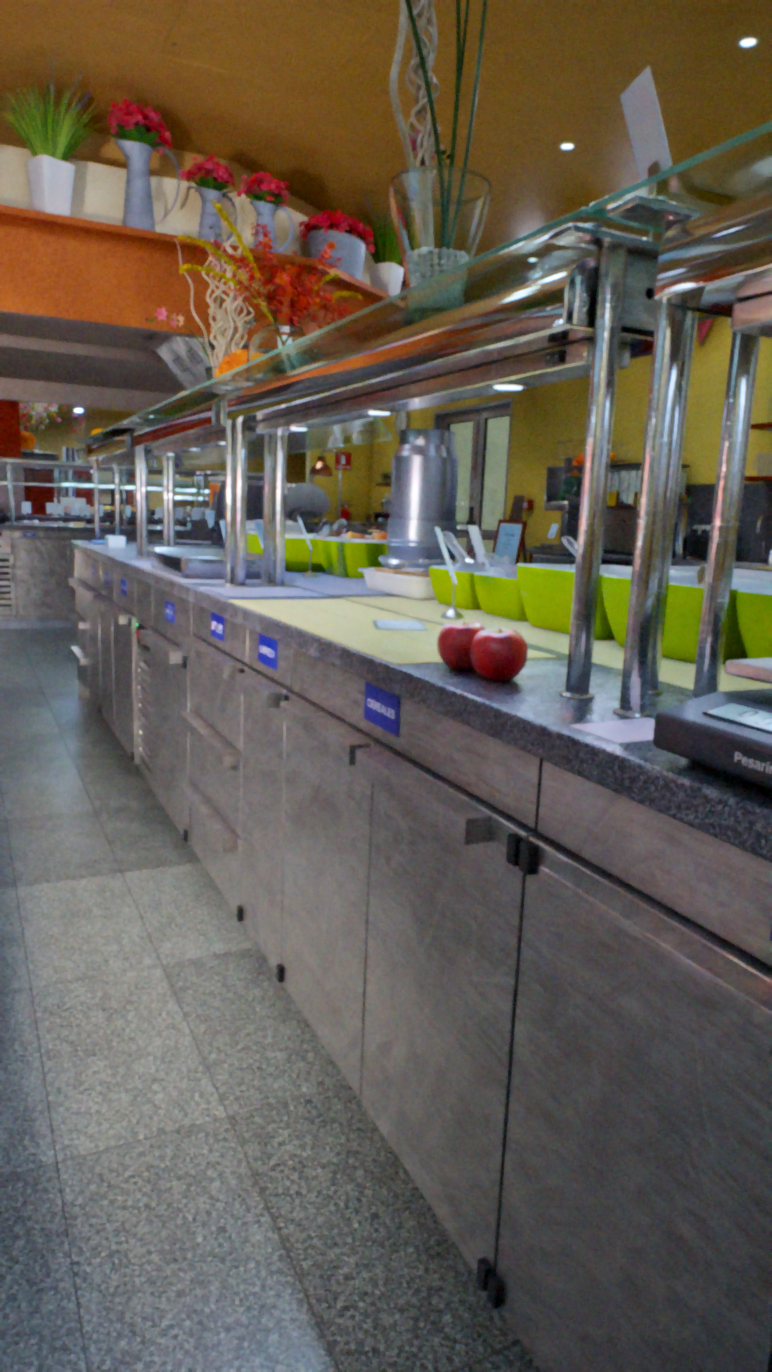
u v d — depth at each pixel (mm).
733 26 3172
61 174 3752
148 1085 1703
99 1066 1754
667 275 847
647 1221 850
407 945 1300
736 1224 748
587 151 4292
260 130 4205
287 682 1766
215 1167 1499
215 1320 1217
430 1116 1260
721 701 797
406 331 1347
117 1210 1399
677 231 840
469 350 1176
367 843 1414
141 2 3173
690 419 6043
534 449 7688
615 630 1504
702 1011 771
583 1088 931
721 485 978
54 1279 1270
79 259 3813
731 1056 743
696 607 1318
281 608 1901
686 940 768
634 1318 875
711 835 721
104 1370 1140
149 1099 1663
